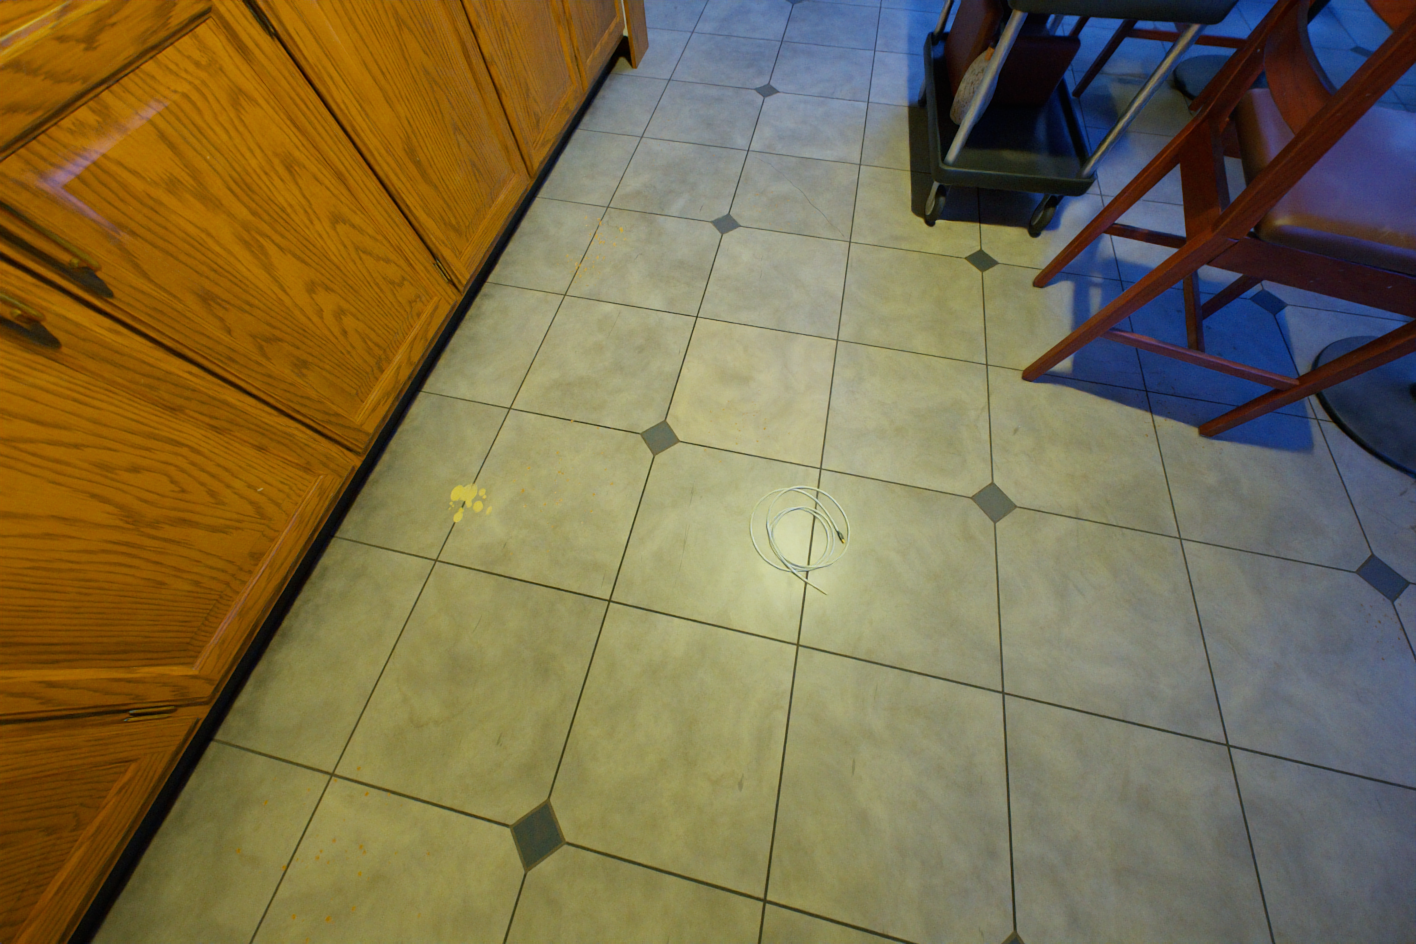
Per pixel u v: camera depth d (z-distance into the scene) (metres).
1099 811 0.736
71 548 0.523
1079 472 0.996
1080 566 0.908
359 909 0.690
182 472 0.610
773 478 0.995
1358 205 0.651
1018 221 1.351
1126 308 0.856
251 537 0.713
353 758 0.775
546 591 0.893
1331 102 0.558
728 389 1.097
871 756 0.771
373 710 0.806
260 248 0.648
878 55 1.771
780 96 1.650
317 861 0.715
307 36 0.653
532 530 0.947
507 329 1.183
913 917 0.682
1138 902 0.688
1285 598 0.878
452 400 1.089
